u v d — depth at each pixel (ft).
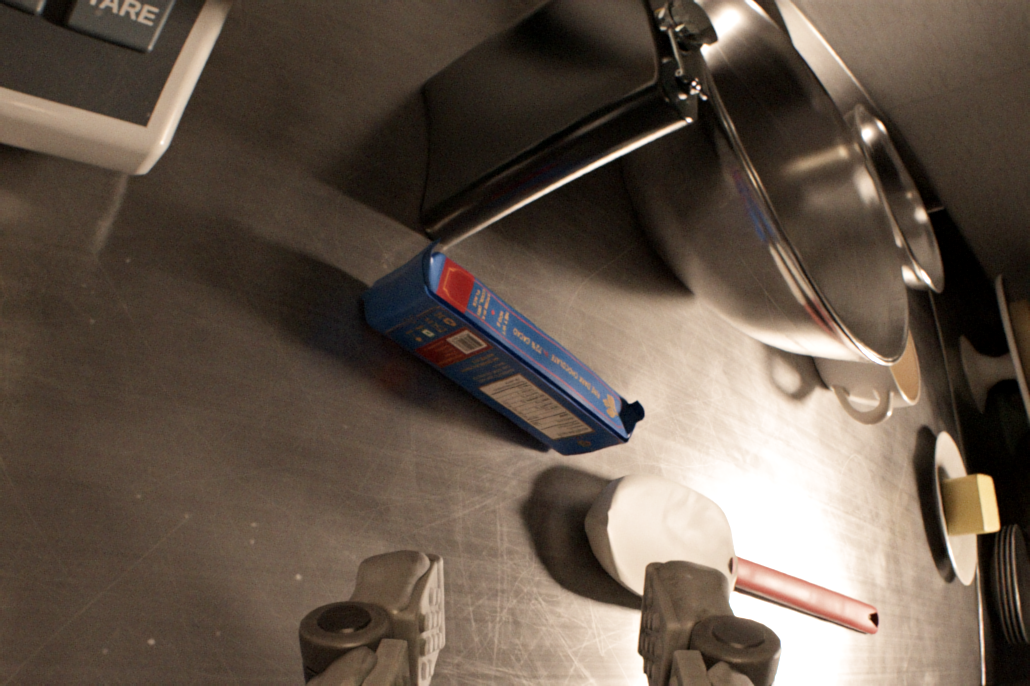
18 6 0.460
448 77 0.952
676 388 1.335
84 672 0.627
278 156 0.816
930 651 2.264
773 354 1.649
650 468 1.248
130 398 0.681
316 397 0.830
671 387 1.324
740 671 0.333
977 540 2.980
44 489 0.616
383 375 0.897
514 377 0.915
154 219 0.704
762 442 1.544
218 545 0.734
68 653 0.619
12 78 0.486
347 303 0.870
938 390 2.805
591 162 0.800
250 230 0.785
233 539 0.746
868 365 1.664
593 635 1.103
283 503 0.790
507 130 0.867
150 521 0.687
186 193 0.731
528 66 0.852
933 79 2.252
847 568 1.796
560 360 0.932
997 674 3.090
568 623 1.069
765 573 1.389
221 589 0.732
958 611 2.589
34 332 0.613
